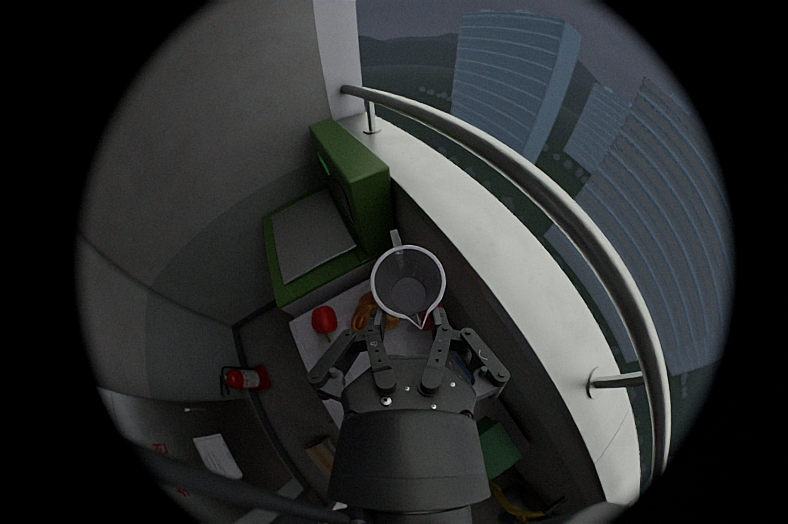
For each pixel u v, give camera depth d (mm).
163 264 441
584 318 241
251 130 433
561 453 198
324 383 102
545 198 178
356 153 393
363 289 595
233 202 600
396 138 495
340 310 561
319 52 324
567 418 171
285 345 1248
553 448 231
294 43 244
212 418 389
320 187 794
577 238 159
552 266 292
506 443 293
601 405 152
